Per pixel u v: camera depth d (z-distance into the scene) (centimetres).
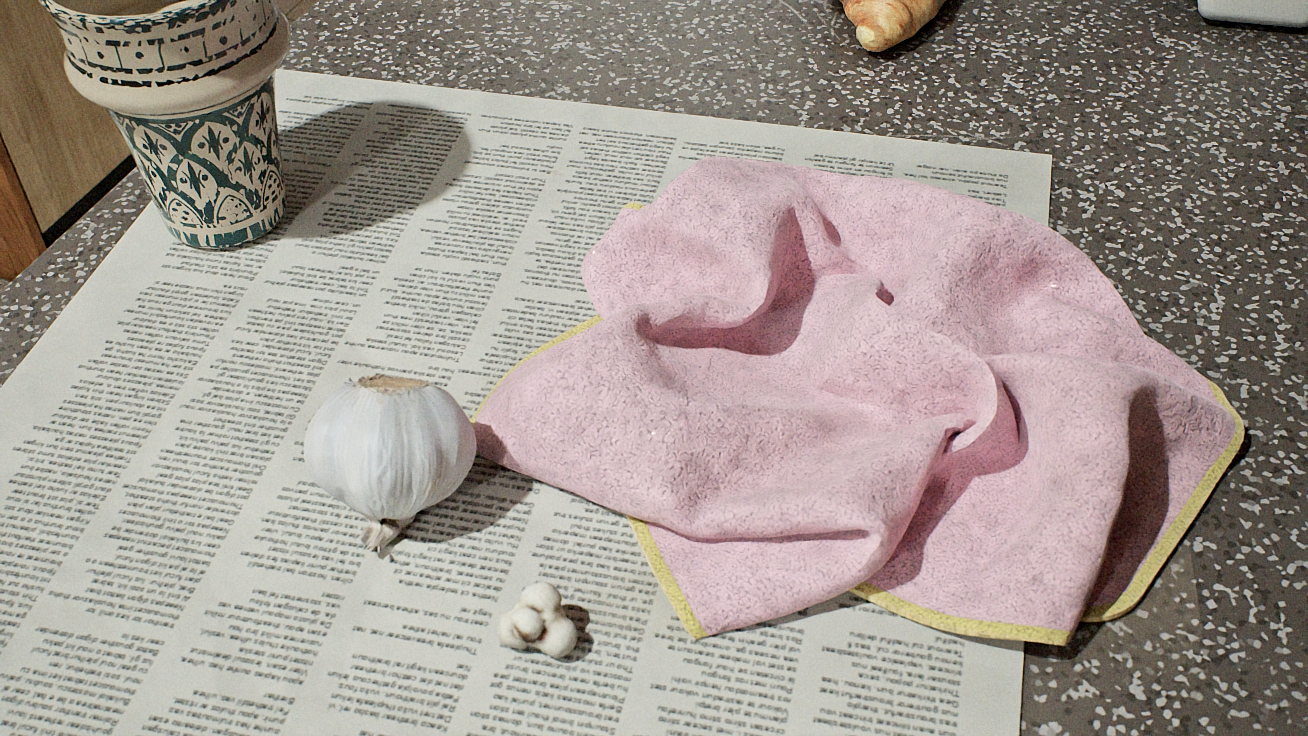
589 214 55.1
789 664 39.9
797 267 50.4
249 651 40.6
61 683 40.0
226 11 46.5
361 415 41.2
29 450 46.6
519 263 53.0
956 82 61.5
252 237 53.9
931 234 48.4
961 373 44.2
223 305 51.7
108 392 48.5
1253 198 55.0
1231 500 44.0
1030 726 38.4
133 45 46.0
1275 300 50.7
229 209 52.4
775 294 50.2
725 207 48.1
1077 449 41.0
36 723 39.1
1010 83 61.3
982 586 40.7
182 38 46.2
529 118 60.0
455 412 42.1
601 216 55.0
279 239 54.4
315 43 65.1
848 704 38.9
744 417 43.2
